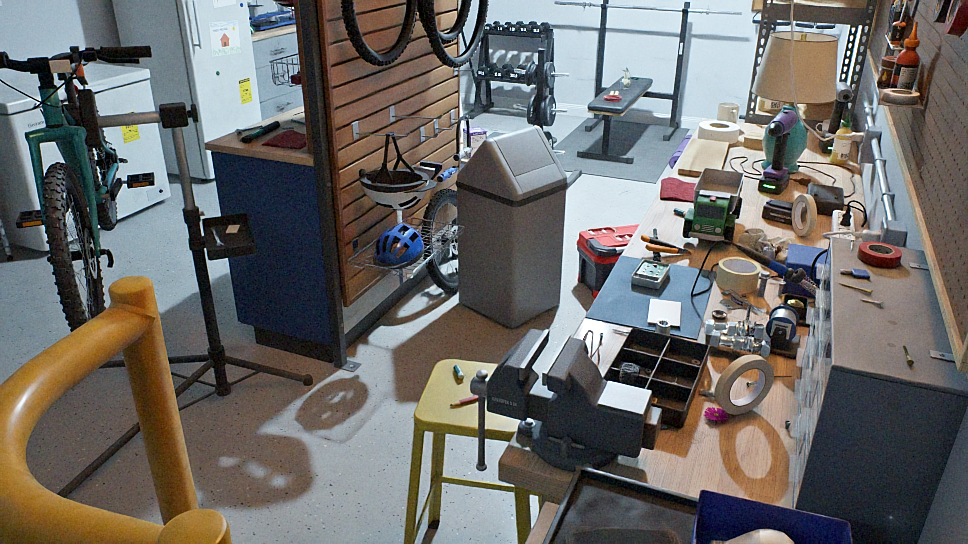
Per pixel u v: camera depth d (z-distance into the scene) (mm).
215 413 2768
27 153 3749
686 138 5724
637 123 6493
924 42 1594
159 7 4588
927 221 1238
